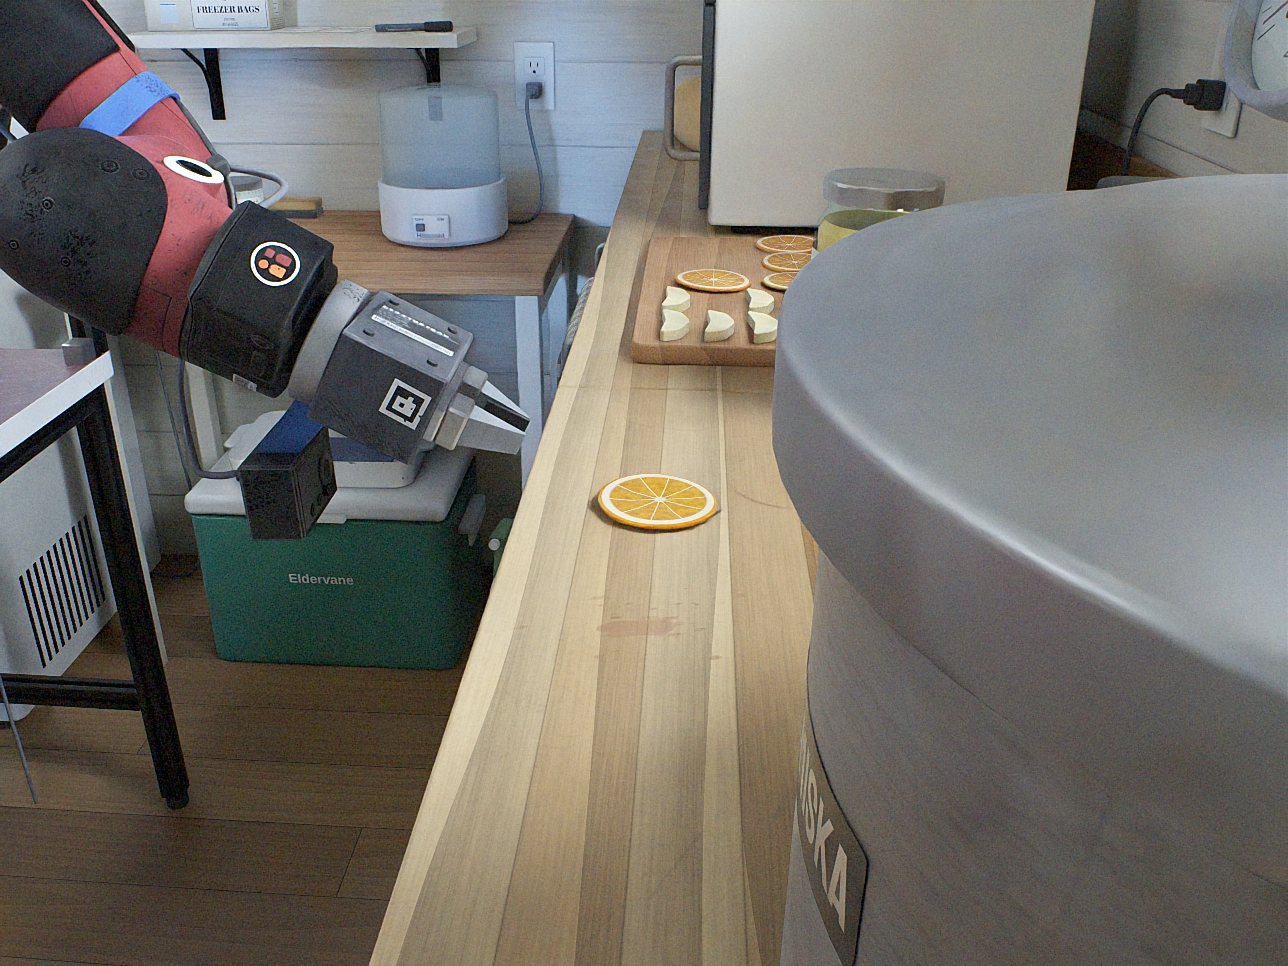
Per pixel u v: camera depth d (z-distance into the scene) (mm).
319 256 551
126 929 1483
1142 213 245
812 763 258
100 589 2075
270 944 1468
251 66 1968
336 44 1786
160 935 1476
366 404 578
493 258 1749
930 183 715
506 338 2167
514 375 2199
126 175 551
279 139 2022
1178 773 131
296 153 2032
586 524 620
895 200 699
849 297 235
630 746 448
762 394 804
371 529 1917
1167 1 1179
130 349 2214
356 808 1708
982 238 253
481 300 2141
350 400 578
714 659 504
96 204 541
